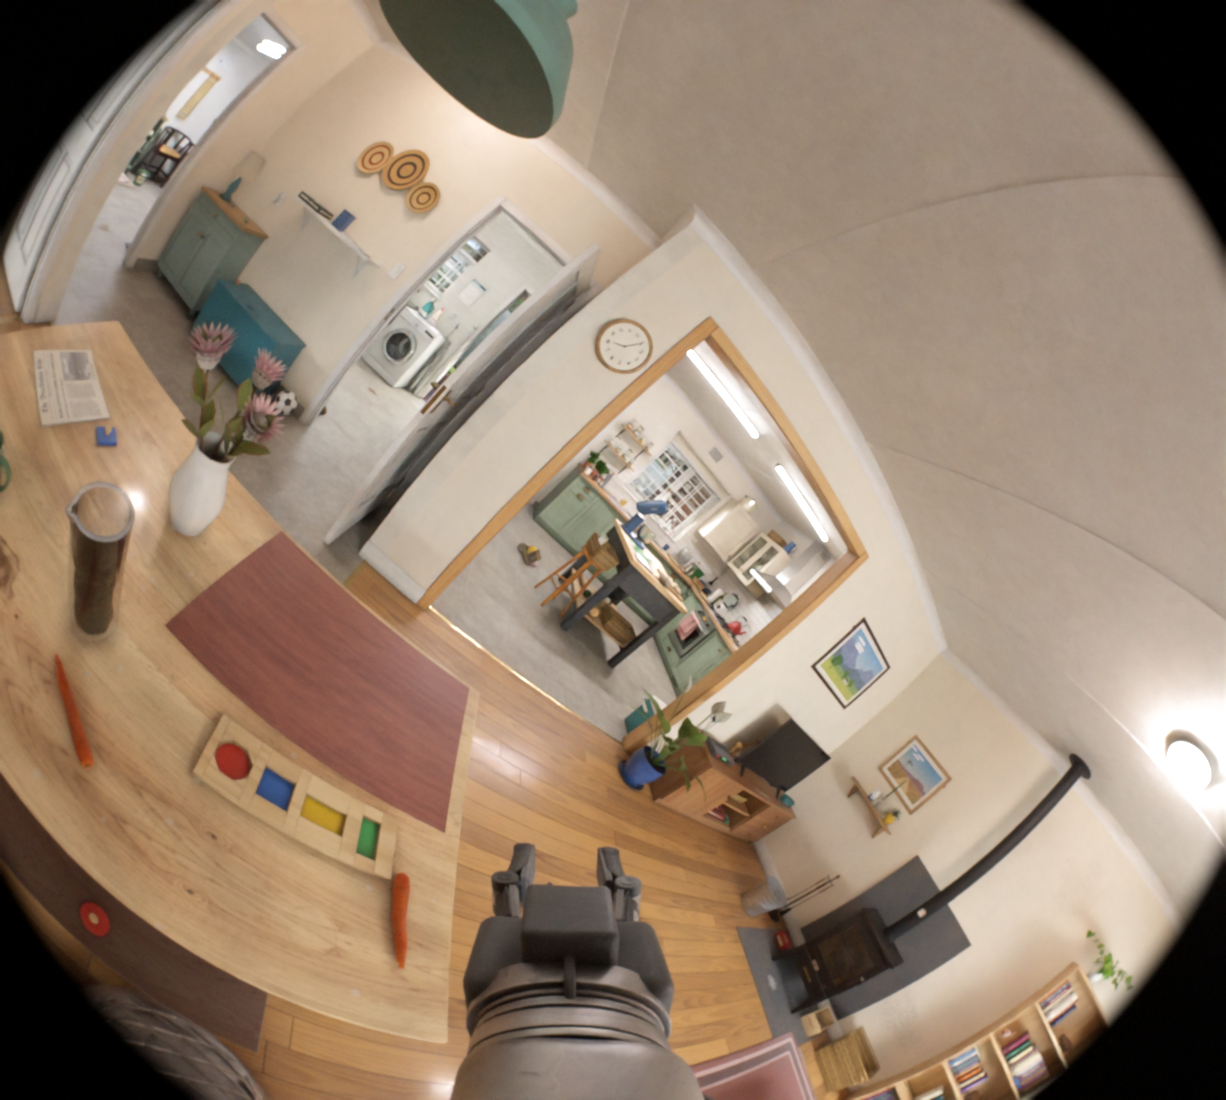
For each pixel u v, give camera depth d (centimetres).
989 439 118.5
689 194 159.6
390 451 187.3
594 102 127.2
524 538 478.9
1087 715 119.3
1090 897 72.6
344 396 334.9
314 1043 34.4
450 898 53.3
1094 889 74.0
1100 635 94.8
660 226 212.5
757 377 210.4
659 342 199.9
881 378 163.1
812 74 53.1
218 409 171.3
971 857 179.9
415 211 201.0
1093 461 68.9
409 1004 31.0
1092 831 106.2
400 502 214.0
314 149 160.6
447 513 220.1
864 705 330.4
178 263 146.2
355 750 62.7
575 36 82.2
